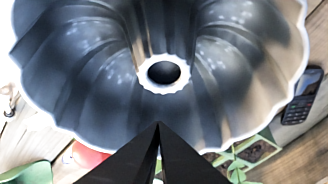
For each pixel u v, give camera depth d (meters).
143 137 0.098
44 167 0.560
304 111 0.323
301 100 0.308
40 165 0.562
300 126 0.370
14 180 0.625
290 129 0.380
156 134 0.107
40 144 0.501
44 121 0.428
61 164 0.554
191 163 0.075
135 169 0.078
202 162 0.074
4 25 0.312
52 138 0.479
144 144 0.093
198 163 0.074
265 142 0.342
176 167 0.075
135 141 0.096
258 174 0.448
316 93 0.293
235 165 0.294
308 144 0.360
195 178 0.067
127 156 0.086
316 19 0.227
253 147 0.360
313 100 0.303
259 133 0.339
